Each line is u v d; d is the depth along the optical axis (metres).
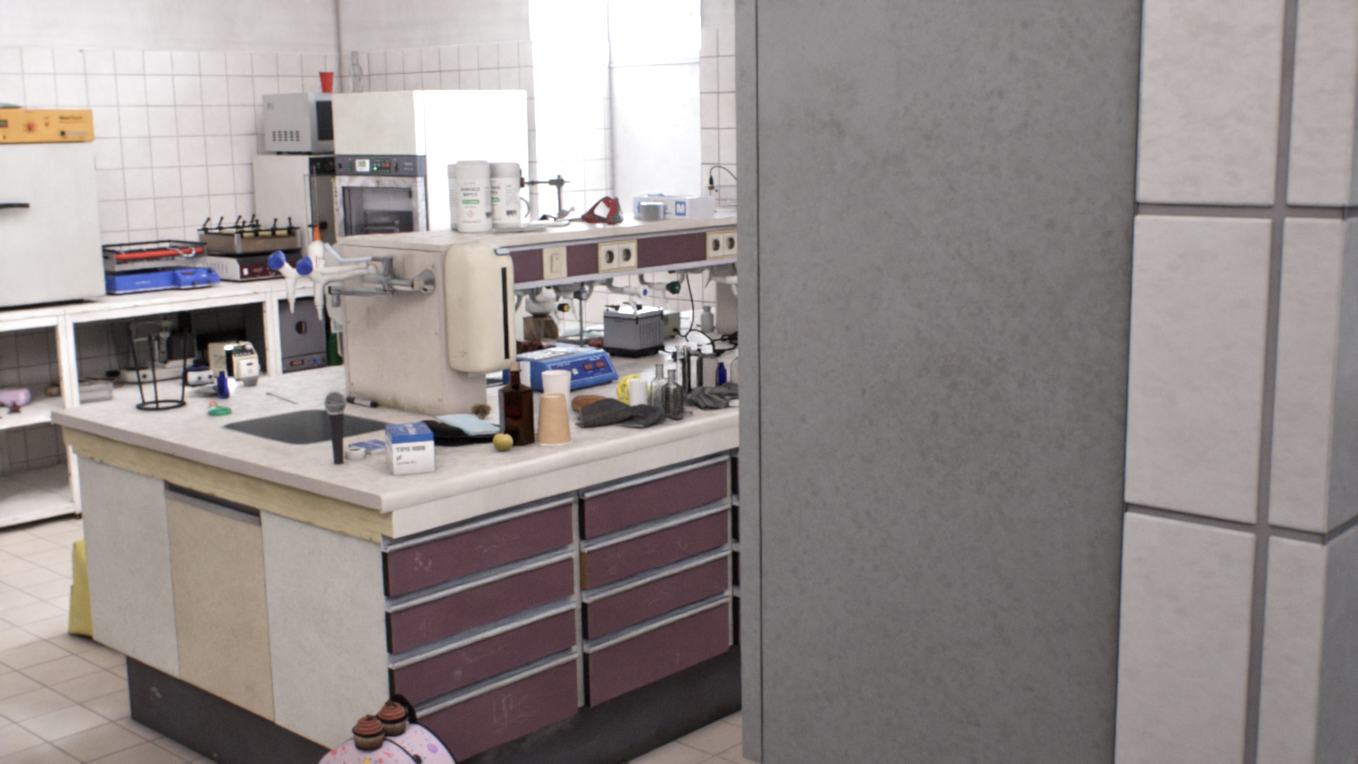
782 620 0.933
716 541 3.971
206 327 7.723
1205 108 0.699
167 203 7.490
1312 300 0.678
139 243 7.166
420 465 3.305
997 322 0.799
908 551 0.860
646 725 3.972
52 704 4.398
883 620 0.880
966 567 0.835
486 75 7.344
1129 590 0.761
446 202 6.777
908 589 0.864
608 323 4.870
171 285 6.954
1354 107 0.656
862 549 0.883
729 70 6.301
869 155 0.839
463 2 7.394
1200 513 0.730
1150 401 0.739
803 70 0.862
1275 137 0.680
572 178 7.365
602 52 7.424
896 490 0.860
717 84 6.357
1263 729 0.723
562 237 4.193
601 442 3.591
